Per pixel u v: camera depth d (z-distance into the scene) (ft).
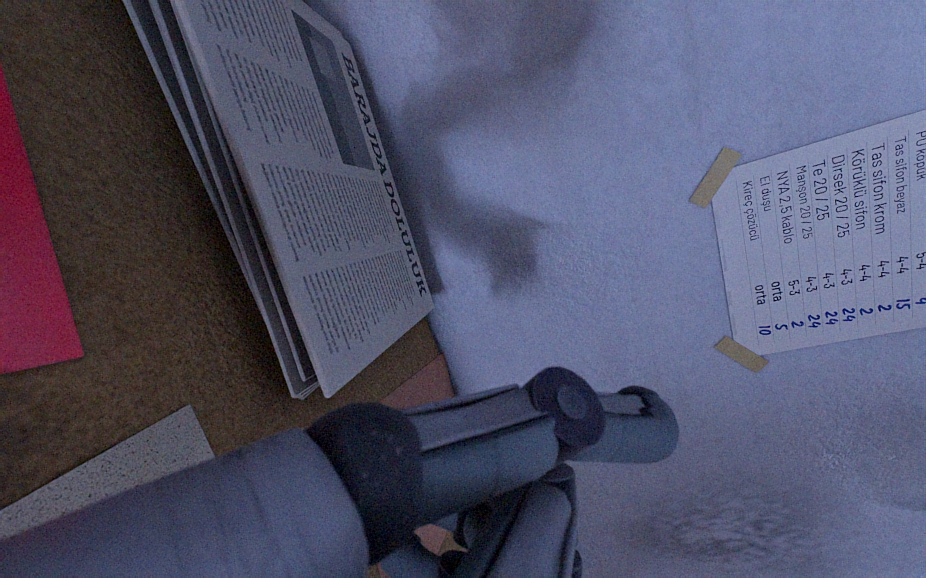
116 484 0.448
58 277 0.445
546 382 0.239
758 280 1.252
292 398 0.743
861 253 1.169
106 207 0.516
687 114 1.148
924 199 1.094
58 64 0.505
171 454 0.512
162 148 0.616
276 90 0.762
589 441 0.223
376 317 0.911
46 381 0.416
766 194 1.169
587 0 1.107
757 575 1.634
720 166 1.168
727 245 1.237
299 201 0.742
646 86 1.146
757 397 1.384
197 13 0.614
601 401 0.264
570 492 0.277
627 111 1.177
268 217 0.649
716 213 1.213
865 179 1.107
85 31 0.549
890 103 1.045
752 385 1.374
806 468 1.434
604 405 0.260
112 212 0.522
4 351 0.388
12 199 0.424
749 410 1.406
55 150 0.478
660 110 1.158
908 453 1.340
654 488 1.598
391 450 0.168
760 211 1.187
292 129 0.780
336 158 0.922
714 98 1.121
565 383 0.245
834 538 1.504
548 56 1.172
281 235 0.668
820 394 1.335
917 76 1.016
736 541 1.600
